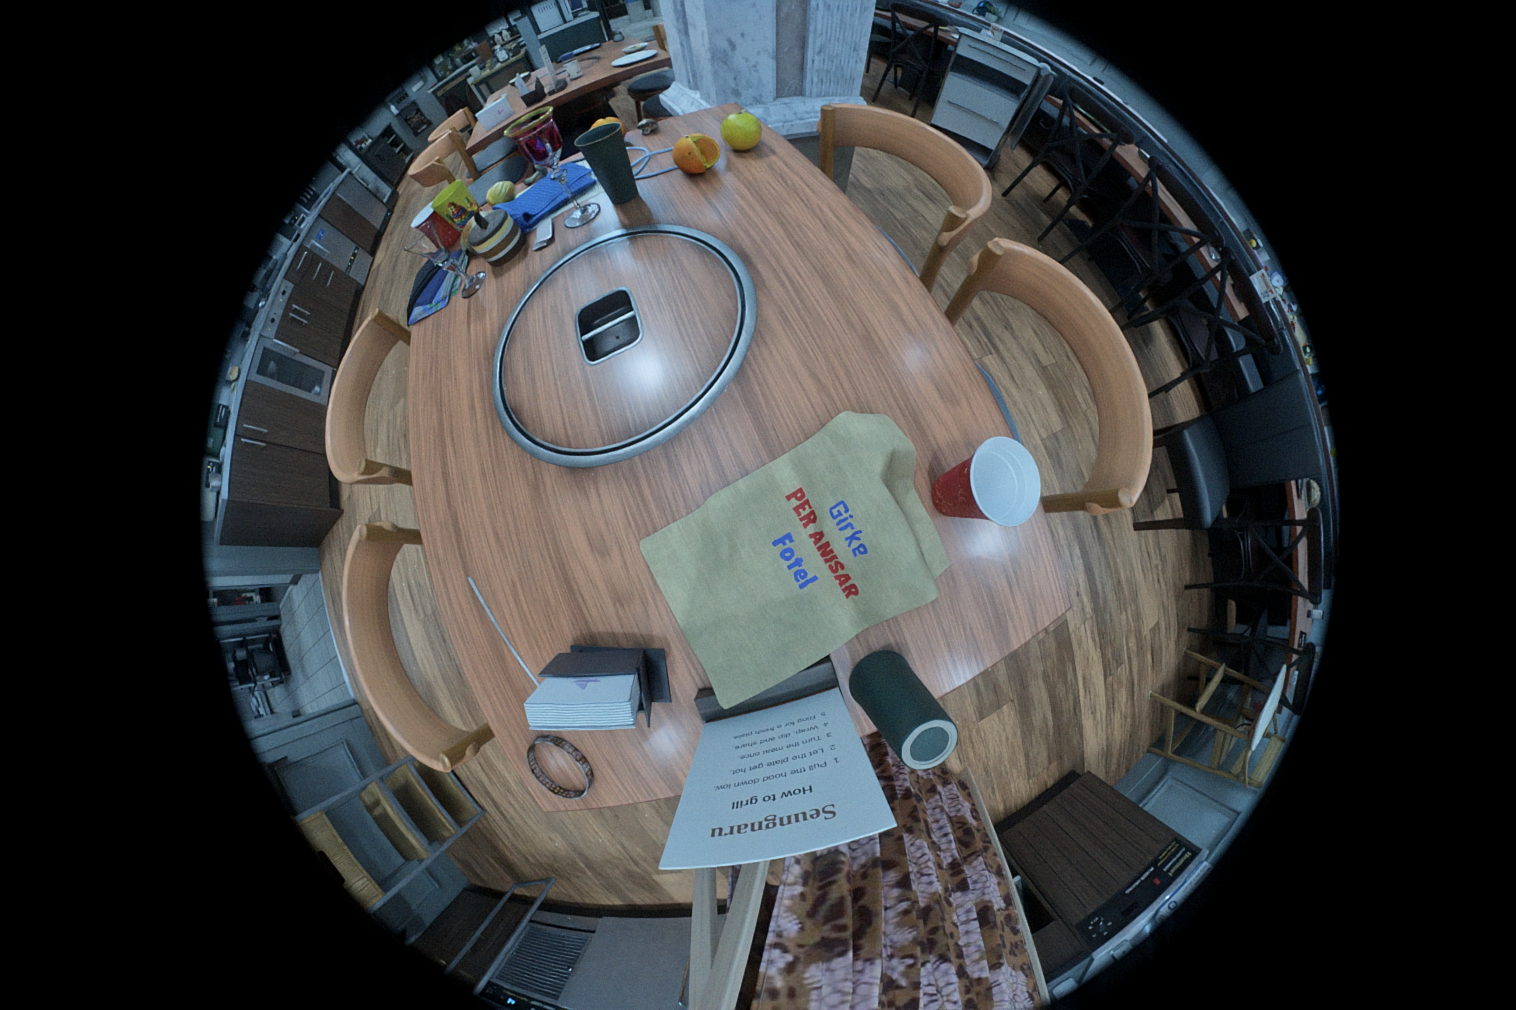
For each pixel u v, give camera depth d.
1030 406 1.125
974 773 1.023
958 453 0.367
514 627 0.358
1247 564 0.627
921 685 0.271
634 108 1.334
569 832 1.012
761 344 0.378
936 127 1.151
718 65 0.347
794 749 0.242
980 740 1.035
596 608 0.359
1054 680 1.045
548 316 0.388
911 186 1.219
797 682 0.328
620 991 0.403
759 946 0.259
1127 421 0.365
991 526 0.361
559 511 0.367
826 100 0.498
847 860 0.384
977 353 1.142
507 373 0.383
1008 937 0.285
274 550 0.726
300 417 0.807
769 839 0.150
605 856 1.002
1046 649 1.057
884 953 0.241
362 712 1.041
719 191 0.401
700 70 0.386
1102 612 1.060
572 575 0.362
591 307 0.395
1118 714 1.016
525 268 0.397
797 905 0.296
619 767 0.344
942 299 1.160
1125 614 1.055
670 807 1.029
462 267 0.399
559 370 0.381
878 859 0.398
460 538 0.366
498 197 0.370
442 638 1.082
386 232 1.351
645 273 0.390
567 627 0.357
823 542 0.352
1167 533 1.077
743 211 0.396
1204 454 0.661
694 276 0.388
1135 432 0.349
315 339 0.855
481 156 0.800
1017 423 1.120
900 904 0.337
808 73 0.411
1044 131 1.005
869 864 0.395
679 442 0.371
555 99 0.480
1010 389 1.131
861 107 0.384
